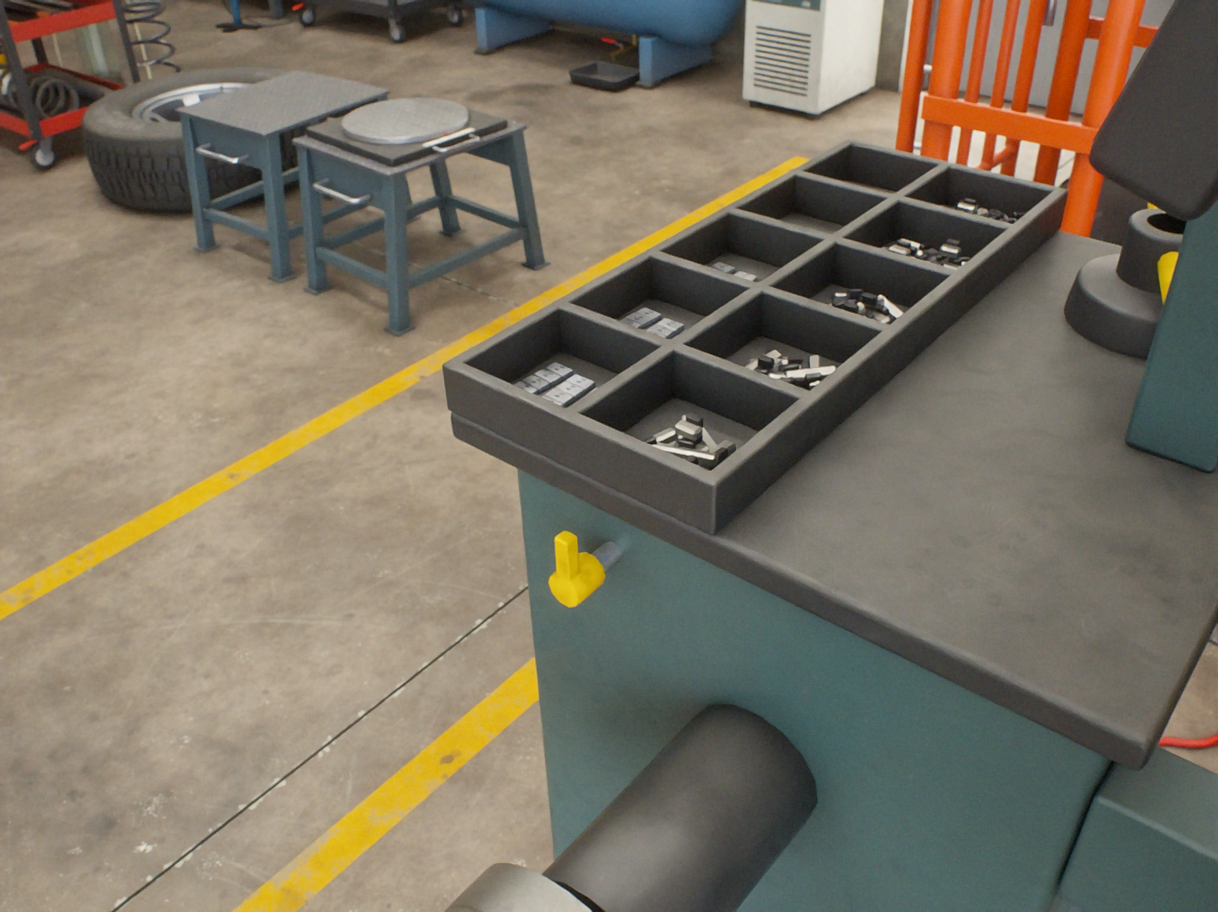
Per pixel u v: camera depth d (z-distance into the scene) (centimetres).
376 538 212.4
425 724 173.5
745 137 396.1
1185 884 58.4
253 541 212.6
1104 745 53.9
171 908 147.3
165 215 351.4
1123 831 59.6
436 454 235.3
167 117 378.1
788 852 82.1
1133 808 59.0
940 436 74.1
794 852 81.6
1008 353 83.0
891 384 79.8
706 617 75.0
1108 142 48.0
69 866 152.9
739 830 70.4
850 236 92.8
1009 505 67.7
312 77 328.7
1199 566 62.5
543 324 81.8
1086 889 63.5
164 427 247.1
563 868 67.9
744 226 96.5
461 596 198.1
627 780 92.8
